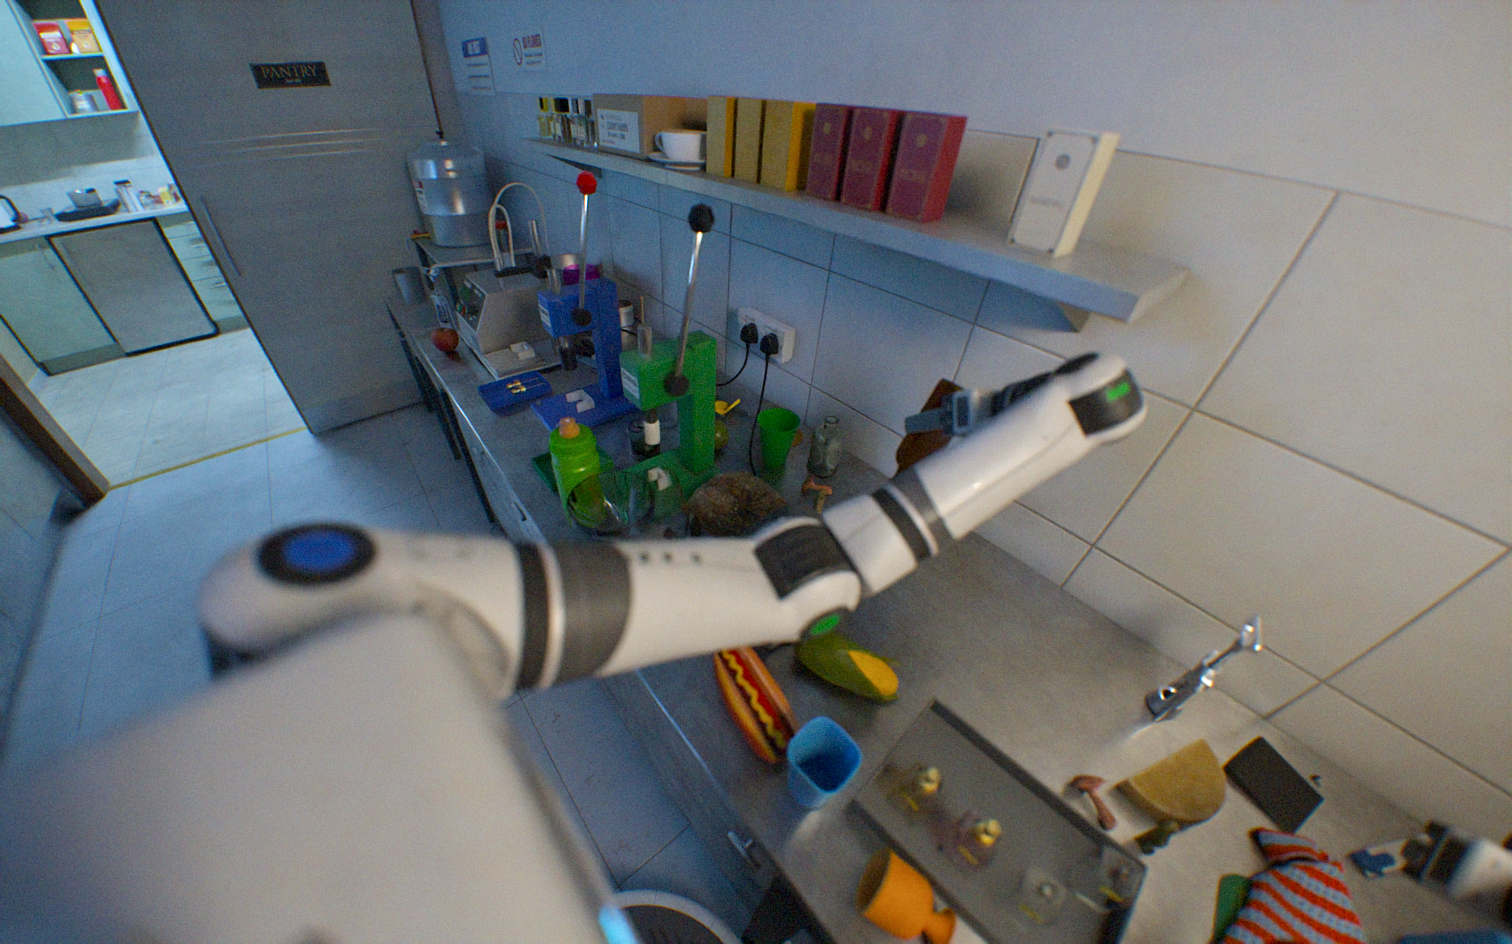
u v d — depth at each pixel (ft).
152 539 5.952
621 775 4.275
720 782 1.743
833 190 2.144
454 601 0.785
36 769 0.338
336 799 0.353
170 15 4.665
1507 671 1.337
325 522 0.757
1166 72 1.517
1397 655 1.563
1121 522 2.196
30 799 0.317
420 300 7.207
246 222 6.081
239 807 0.339
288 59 5.537
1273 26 1.285
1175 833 1.486
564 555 0.954
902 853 1.547
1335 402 1.497
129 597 5.232
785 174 2.297
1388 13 1.105
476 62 5.944
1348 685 1.708
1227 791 1.745
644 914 2.899
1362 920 1.389
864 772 1.792
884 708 1.993
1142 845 1.595
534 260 3.669
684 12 3.034
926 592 2.482
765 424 3.196
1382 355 1.370
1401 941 1.327
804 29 2.462
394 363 8.261
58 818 0.311
